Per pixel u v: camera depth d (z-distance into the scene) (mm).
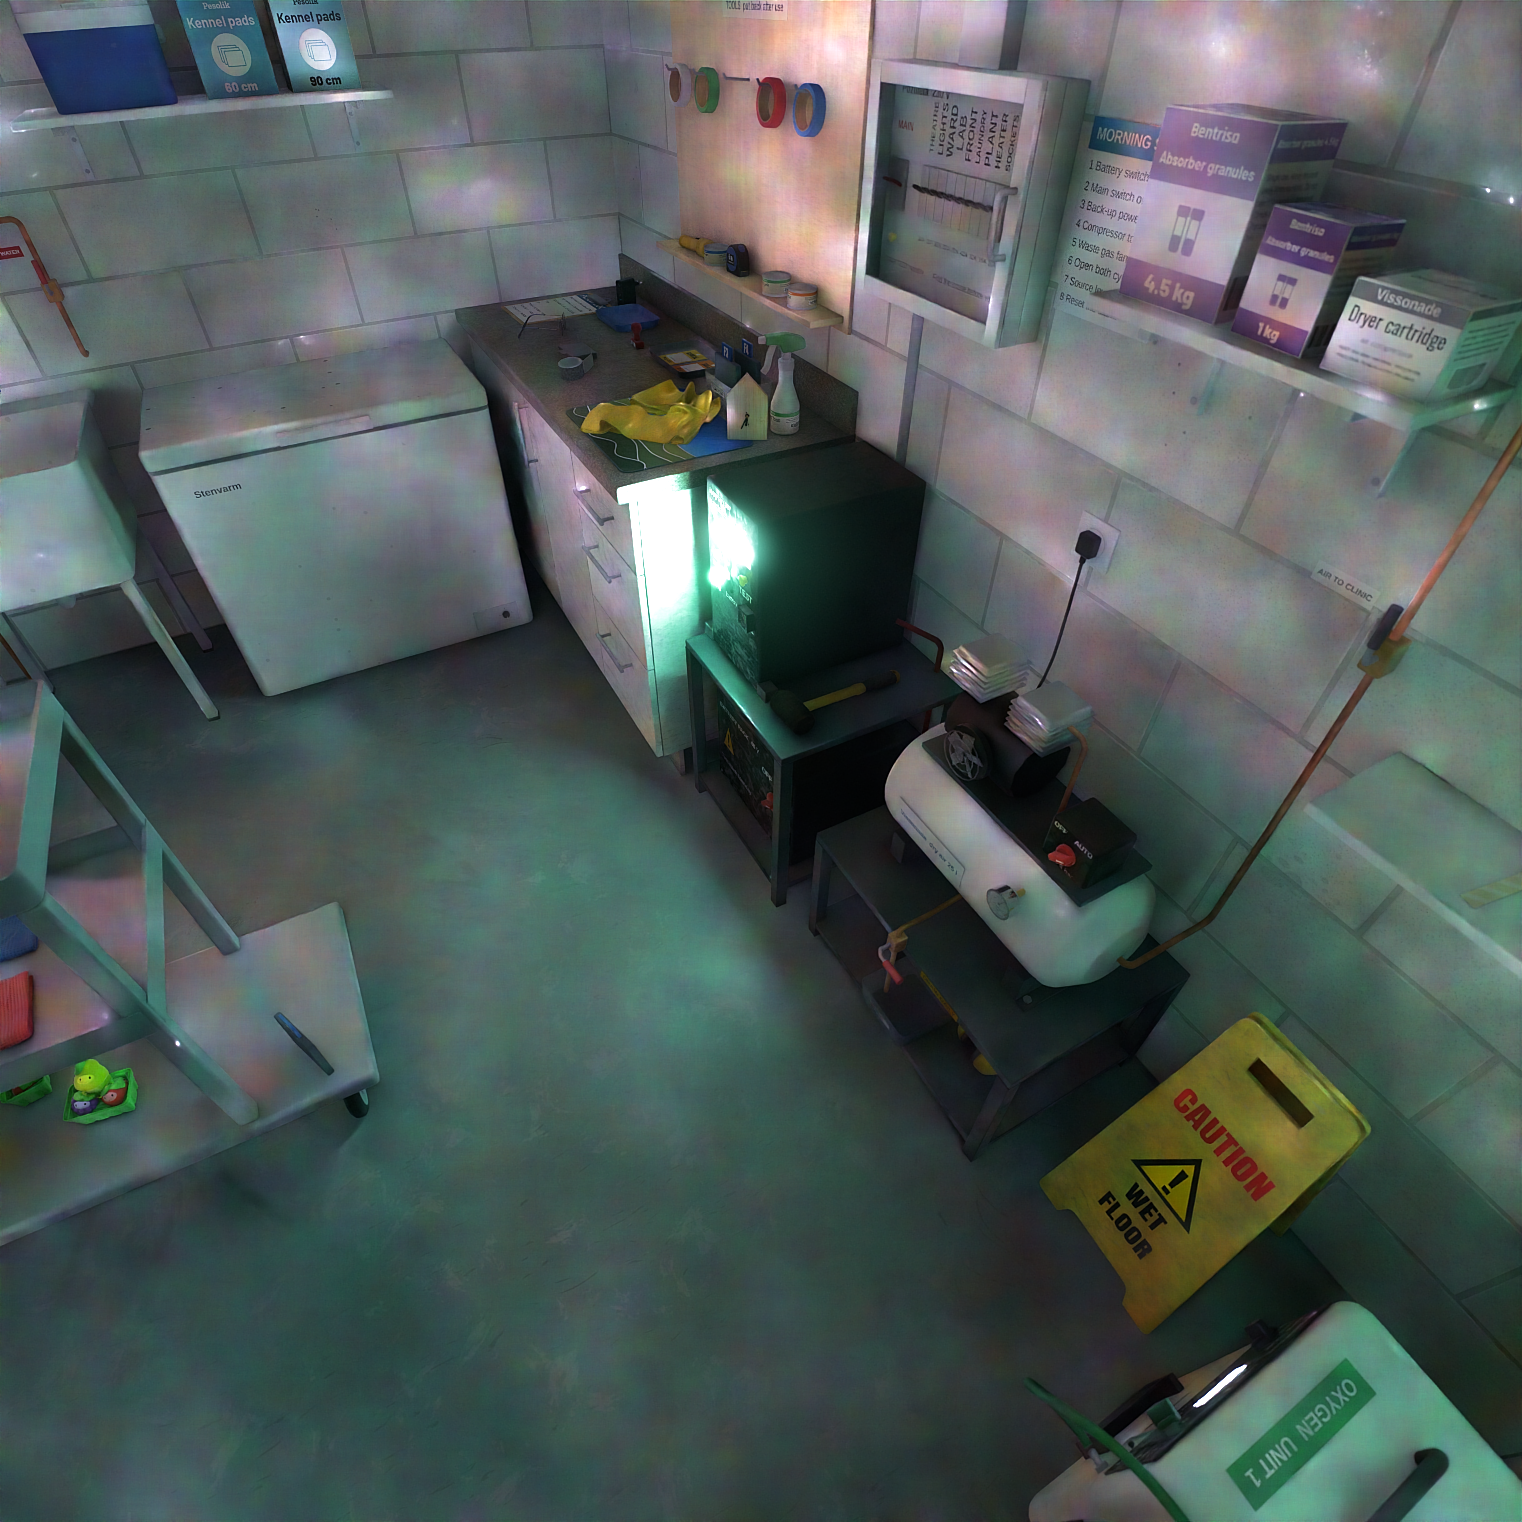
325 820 2270
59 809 2289
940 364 1615
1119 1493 888
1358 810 993
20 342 2193
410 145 2348
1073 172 1213
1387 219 806
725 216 2109
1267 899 1347
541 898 2089
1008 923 1392
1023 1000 1490
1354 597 1060
